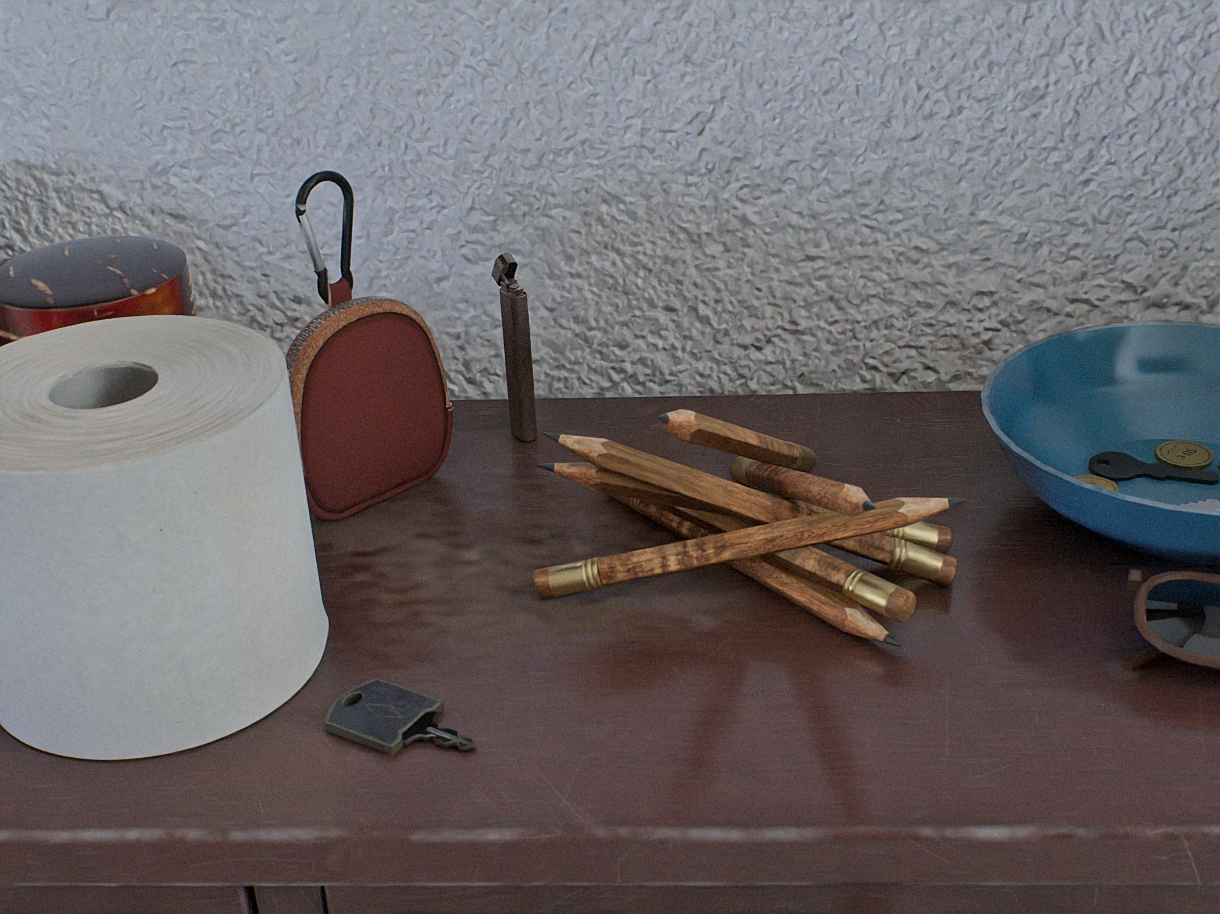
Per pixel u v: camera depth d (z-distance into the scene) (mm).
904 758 549
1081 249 775
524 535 689
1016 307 790
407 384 702
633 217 778
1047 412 724
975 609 626
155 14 742
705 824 524
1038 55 733
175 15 742
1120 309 789
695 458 743
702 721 572
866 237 777
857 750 554
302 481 593
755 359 810
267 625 573
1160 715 564
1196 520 599
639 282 793
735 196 770
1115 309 789
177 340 599
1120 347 743
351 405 685
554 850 527
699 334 805
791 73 742
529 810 534
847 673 593
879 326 798
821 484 601
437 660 611
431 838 527
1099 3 721
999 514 688
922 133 752
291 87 755
